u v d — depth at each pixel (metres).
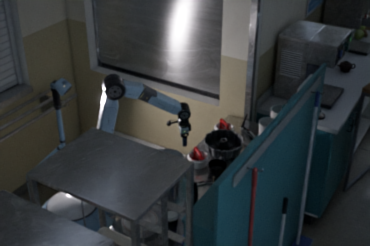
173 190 2.876
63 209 3.117
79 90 4.671
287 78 3.904
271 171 2.866
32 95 4.243
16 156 4.267
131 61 4.367
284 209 2.999
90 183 1.982
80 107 4.766
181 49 4.042
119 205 1.873
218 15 3.738
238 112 3.863
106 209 1.867
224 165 3.254
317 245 3.926
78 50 4.454
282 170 3.060
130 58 4.358
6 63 4.043
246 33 3.538
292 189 3.399
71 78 4.605
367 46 4.807
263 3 3.487
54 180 1.997
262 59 3.750
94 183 1.982
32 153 4.423
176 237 2.299
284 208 2.995
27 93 4.152
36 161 4.493
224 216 2.392
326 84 4.141
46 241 1.716
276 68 3.915
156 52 4.184
